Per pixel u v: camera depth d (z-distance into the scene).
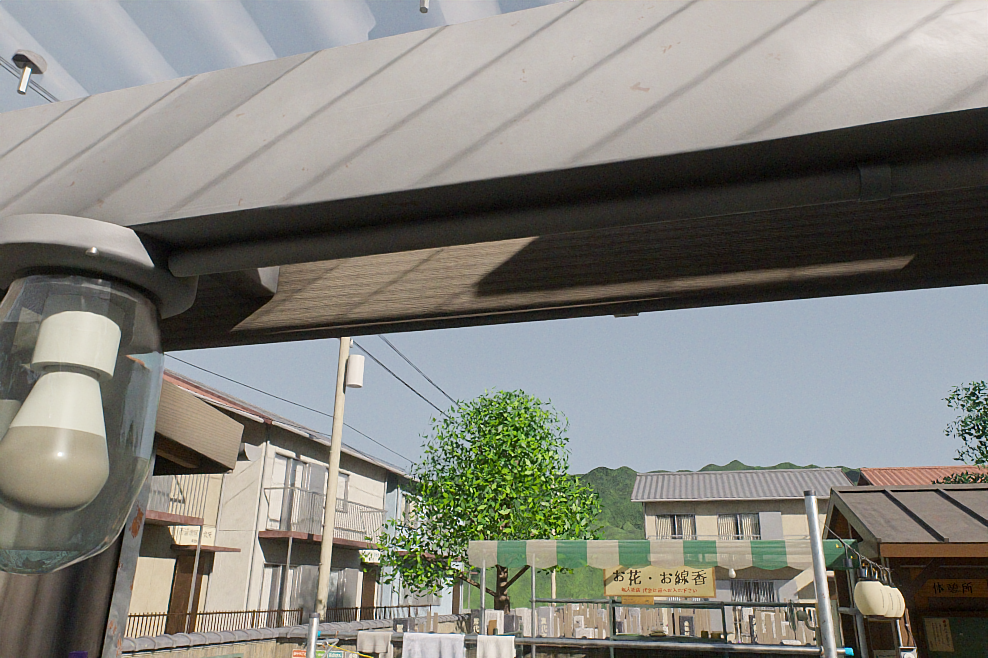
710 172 0.339
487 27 0.379
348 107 0.387
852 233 0.443
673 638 7.600
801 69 0.322
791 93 0.319
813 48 0.324
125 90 0.440
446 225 0.372
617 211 0.349
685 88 0.335
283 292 0.544
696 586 6.151
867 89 0.310
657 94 0.338
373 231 0.383
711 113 0.327
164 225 0.397
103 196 0.415
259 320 0.541
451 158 0.357
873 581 4.212
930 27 0.312
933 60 0.307
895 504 6.164
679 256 0.468
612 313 0.484
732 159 0.329
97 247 0.389
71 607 1.807
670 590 6.195
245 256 0.402
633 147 0.332
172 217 0.395
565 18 0.367
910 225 0.435
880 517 5.801
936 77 0.304
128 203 0.407
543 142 0.346
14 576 1.674
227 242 0.415
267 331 0.536
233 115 0.408
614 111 0.341
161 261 0.413
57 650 1.766
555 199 0.364
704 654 7.826
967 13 0.310
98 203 0.414
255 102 0.407
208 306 0.558
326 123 0.387
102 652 1.872
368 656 3.538
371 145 0.374
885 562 5.420
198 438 2.183
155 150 0.416
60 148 0.438
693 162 0.332
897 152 0.322
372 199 0.367
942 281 0.427
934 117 0.299
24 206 0.430
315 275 0.541
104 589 1.901
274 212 0.381
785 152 0.323
